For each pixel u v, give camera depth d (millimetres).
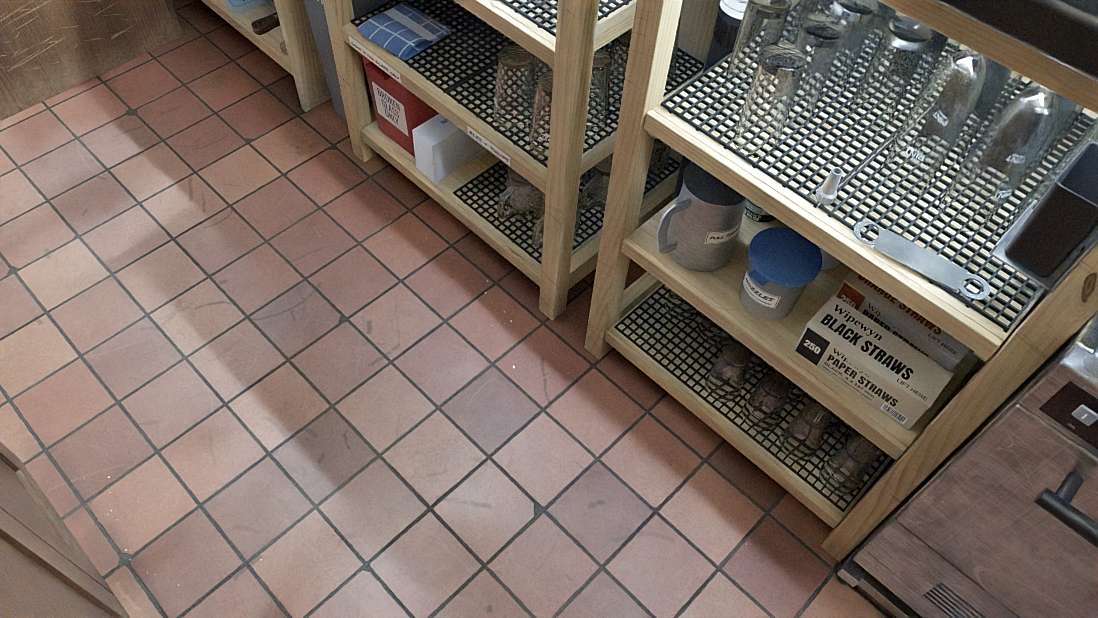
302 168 2060
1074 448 929
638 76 1170
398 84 1770
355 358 1746
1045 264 893
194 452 1608
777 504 1593
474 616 1449
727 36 1460
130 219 1943
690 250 1370
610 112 1622
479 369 1742
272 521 1534
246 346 1752
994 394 1034
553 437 1657
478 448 1637
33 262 1858
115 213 1951
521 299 1853
